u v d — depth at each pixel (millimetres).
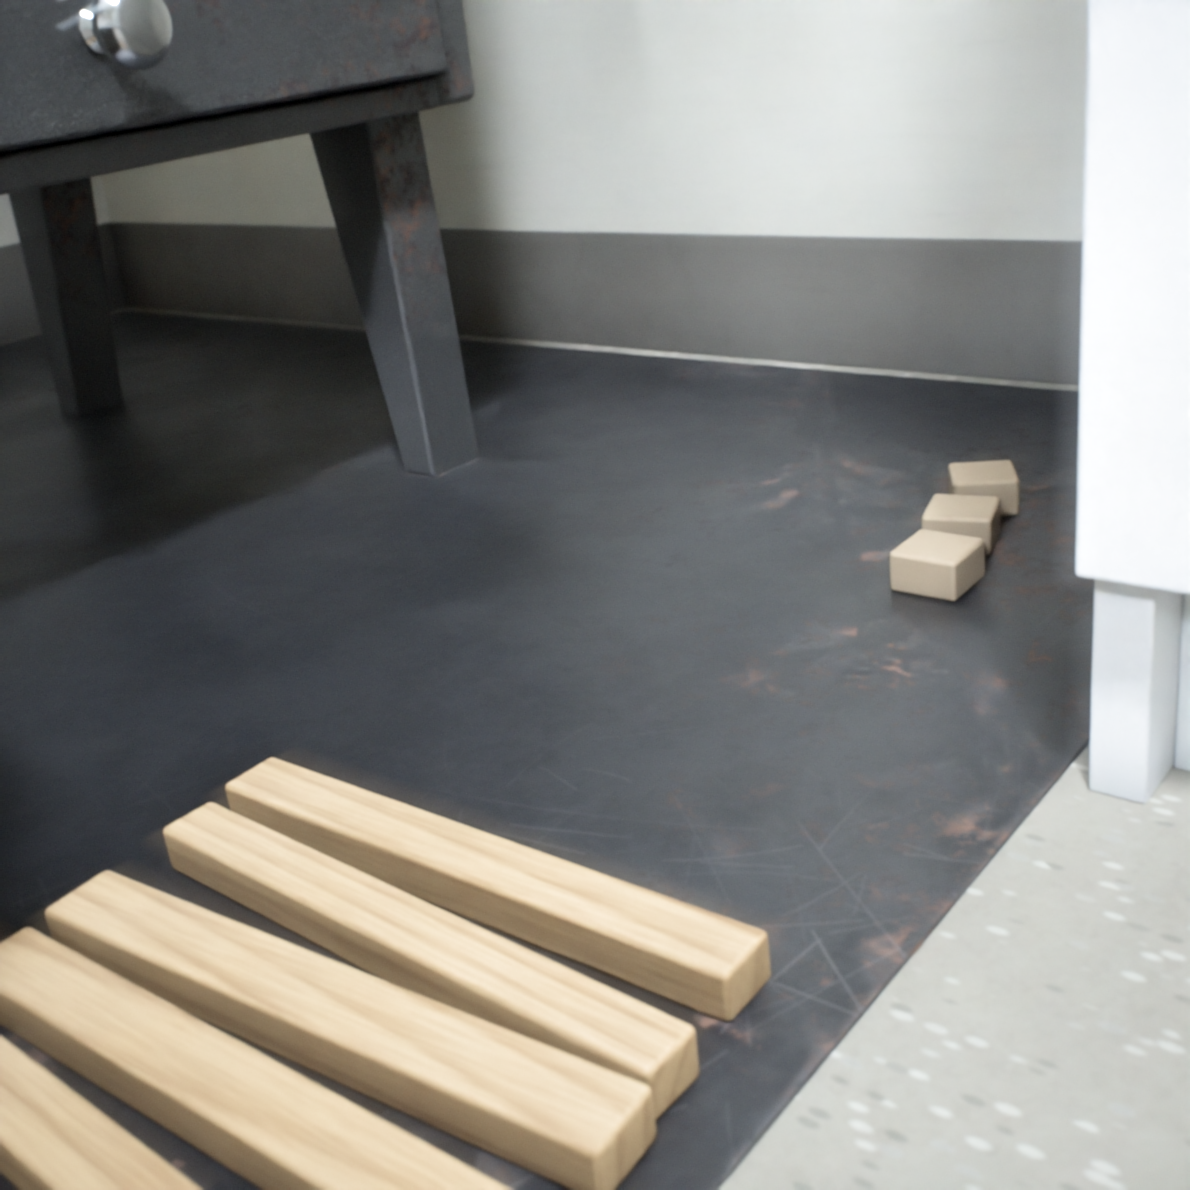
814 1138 331
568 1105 325
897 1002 370
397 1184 309
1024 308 844
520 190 1057
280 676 589
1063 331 834
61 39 563
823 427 815
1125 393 375
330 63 668
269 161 1220
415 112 763
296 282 1250
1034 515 659
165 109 604
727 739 501
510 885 407
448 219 1114
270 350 1164
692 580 634
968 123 828
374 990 370
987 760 470
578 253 1040
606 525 709
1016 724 489
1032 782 455
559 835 457
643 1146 328
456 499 770
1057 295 828
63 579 724
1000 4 792
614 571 653
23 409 1070
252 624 643
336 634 622
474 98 1053
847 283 911
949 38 817
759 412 856
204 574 708
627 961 381
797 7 868
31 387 1136
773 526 683
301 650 611
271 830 449
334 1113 331
